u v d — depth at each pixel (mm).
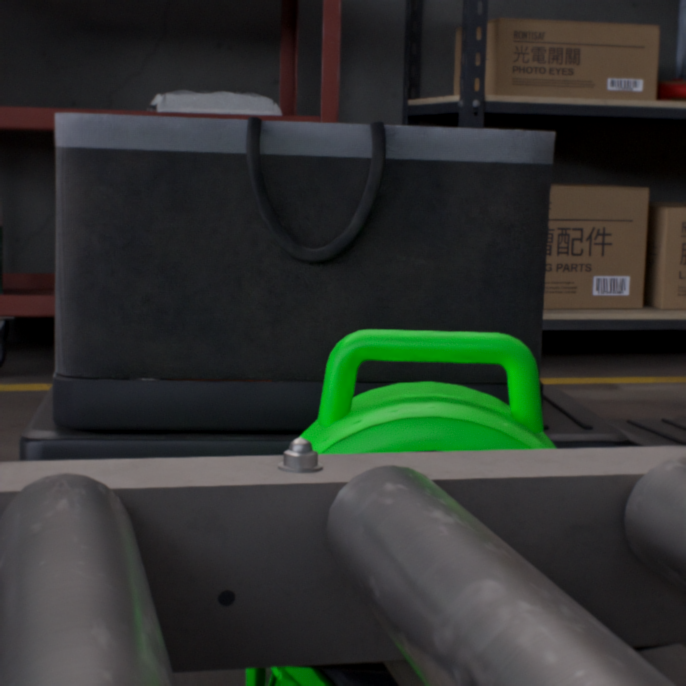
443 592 500
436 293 1224
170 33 3103
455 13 3238
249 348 1211
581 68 2913
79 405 1197
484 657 445
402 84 3234
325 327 1216
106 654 407
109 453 1217
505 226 1224
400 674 666
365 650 678
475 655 452
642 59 2942
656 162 3398
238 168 1187
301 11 3160
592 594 700
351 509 626
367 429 943
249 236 1195
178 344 1202
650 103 2865
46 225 3103
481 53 2769
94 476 661
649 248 3075
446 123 3270
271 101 2794
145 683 396
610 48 2922
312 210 1199
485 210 1219
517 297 1236
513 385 988
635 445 1402
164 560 649
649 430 1438
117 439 1218
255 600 662
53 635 423
